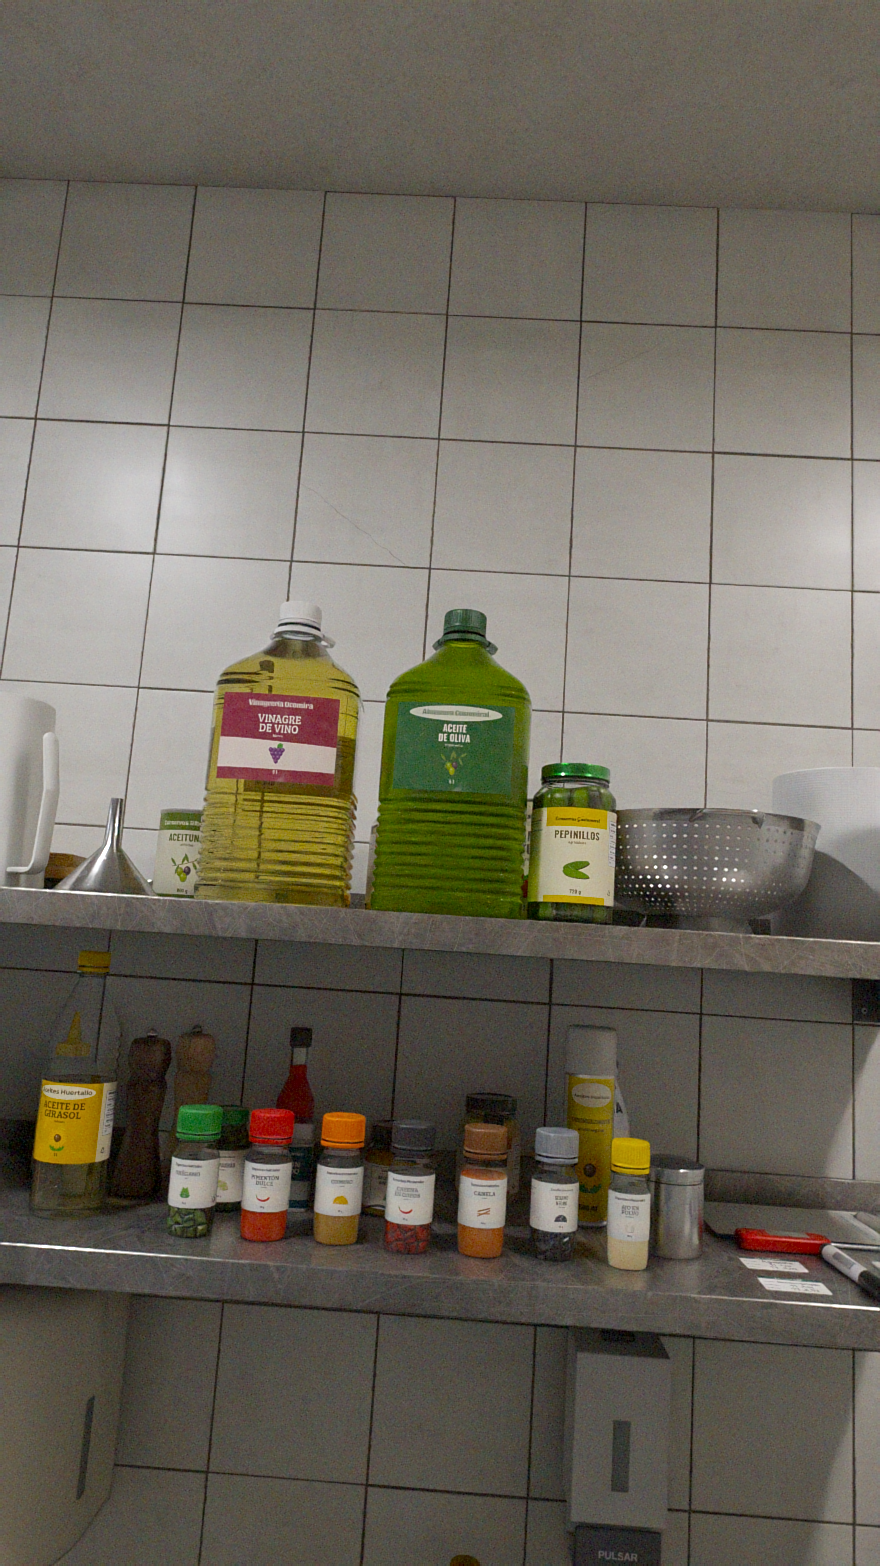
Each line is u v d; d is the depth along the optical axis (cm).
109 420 149.5
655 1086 132.5
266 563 145.4
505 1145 100.3
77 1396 110.5
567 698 141.2
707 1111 131.9
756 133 139.3
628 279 151.5
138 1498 125.7
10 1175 117.8
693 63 129.1
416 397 149.1
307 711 103.3
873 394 147.7
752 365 148.8
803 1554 123.2
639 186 150.1
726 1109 131.8
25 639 144.2
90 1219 102.1
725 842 103.0
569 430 147.8
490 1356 127.6
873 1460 124.7
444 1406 126.7
